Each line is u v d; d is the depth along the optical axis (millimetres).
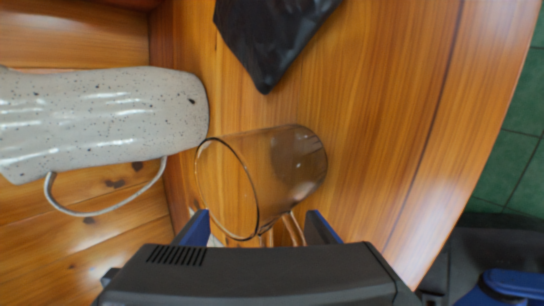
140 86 169
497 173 624
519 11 61
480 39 74
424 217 111
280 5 119
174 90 195
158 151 204
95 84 144
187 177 337
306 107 149
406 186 115
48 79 123
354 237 148
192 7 216
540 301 400
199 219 108
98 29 264
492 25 69
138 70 178
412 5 88
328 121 141
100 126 146
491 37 70
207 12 199
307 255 64
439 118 95
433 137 99
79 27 242
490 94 77
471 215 667
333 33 121
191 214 368
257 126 189
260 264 59
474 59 77
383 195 126
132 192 394
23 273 250
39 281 271
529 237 483
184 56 253
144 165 403
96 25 259
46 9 204
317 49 131
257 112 185
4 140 97
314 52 133
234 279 52
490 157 631
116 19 279
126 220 395
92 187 324
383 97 112
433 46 87
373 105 117
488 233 565
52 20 213
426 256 114
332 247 68
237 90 196
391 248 129
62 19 222
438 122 95
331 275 55
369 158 127
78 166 154
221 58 201
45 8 202
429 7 83
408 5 89
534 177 544
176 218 458
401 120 108
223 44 194
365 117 122
